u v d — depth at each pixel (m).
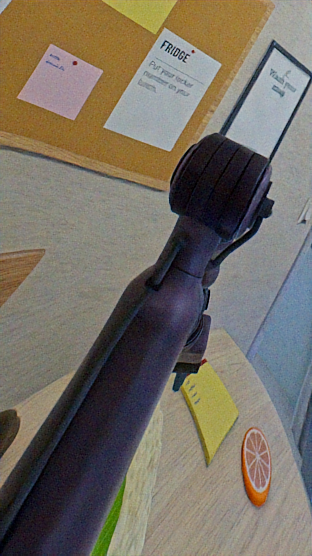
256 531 0.796
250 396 0.942
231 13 0.935
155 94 0.832
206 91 0.933
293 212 1.363
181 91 0.880
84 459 0.221
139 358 0.228
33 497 0.221
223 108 1.005
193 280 0.257
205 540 0.750
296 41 1.161
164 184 0.905
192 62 0.883
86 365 0.233
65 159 0.713
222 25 0.923
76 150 0.726
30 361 0.790
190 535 0.743
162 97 0.846
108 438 0.223
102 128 0.759
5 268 0.684
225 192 0.256
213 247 0.267
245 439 0.853
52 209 0.725
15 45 0.607
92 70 0.718
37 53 0.635
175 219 0.970
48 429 0.229
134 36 0.767
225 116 1.017
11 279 0.696
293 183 1.322
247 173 0.265
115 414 0.224
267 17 1.029
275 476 0.859
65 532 0.220
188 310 0.247
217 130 1.008
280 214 1.307
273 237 1.308
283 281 1.424
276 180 1.247
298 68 1.189
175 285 0.250
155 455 0.609
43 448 0.218
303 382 2.024
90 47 0.706
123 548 0.568
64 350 0.829
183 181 0.257
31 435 0.736
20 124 0.638
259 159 0.282
